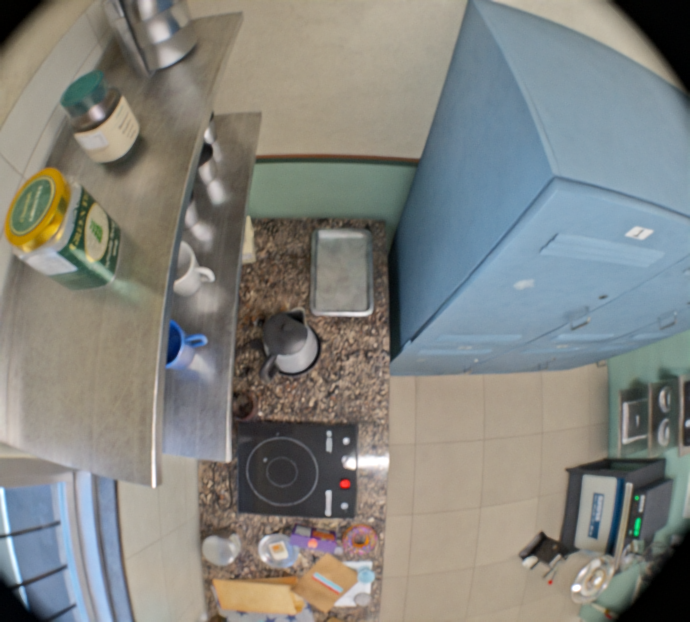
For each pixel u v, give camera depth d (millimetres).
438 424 2008
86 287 368
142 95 459
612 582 1377
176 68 474
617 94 409
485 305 766
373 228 1343
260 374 1016
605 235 428
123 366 355
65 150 437
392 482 1925
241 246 717
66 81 394
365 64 687
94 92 305
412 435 1994
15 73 278
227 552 949
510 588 1698
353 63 686
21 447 325
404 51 641
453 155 704
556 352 1312
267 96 786
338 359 1222
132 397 346
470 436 1986
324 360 1221
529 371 1920
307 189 1181
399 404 2040
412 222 1130
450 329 975
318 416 1175
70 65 388
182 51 461
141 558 649
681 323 890
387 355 1225
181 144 428
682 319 840
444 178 779
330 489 1056
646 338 1120
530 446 1958
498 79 445
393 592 1735
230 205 739
